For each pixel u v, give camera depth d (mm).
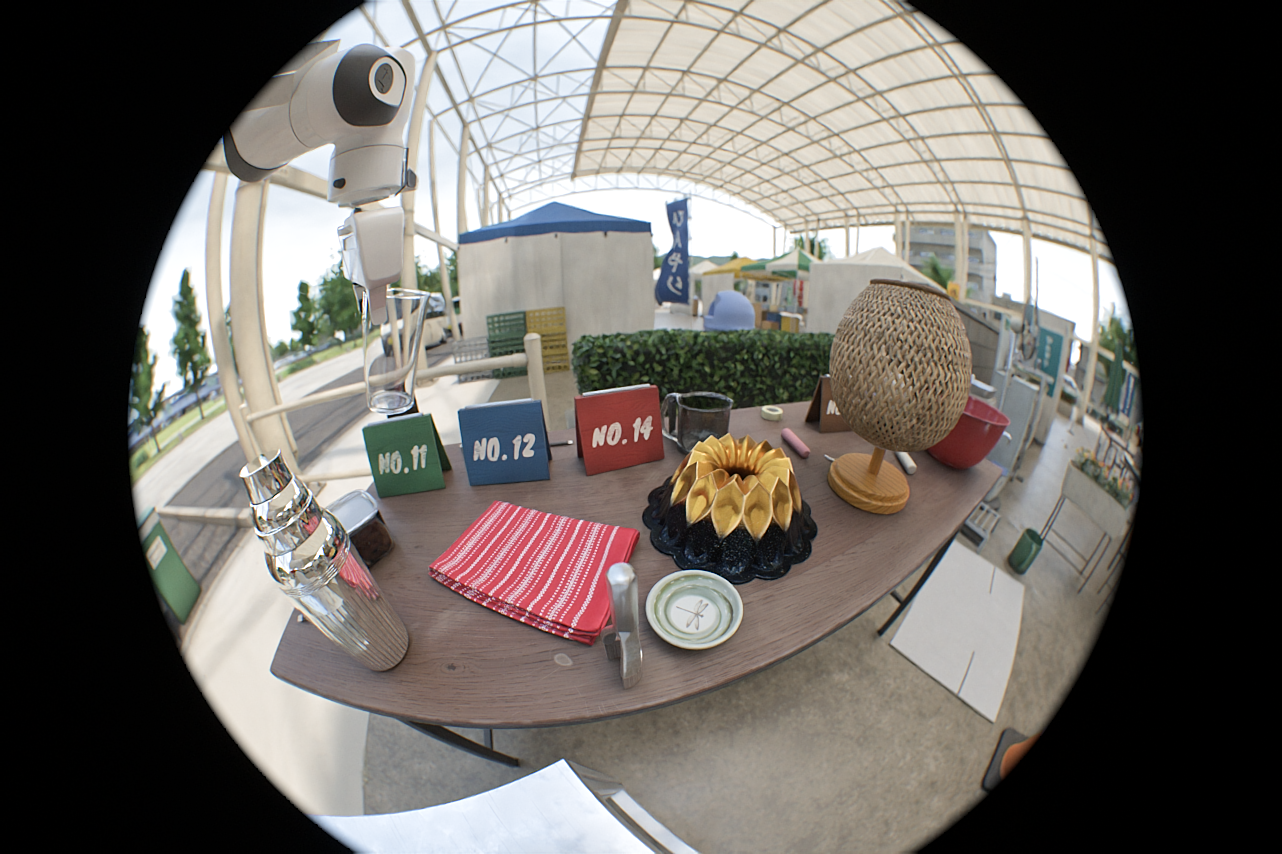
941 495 393
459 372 1052
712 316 2614
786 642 234
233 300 595
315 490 1444
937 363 249
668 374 1292
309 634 169
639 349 1202
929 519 347
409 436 450
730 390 1423
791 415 766
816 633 236
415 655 205
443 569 297
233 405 830
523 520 404
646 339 1227
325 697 118
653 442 564
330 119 57
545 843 71
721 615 267
